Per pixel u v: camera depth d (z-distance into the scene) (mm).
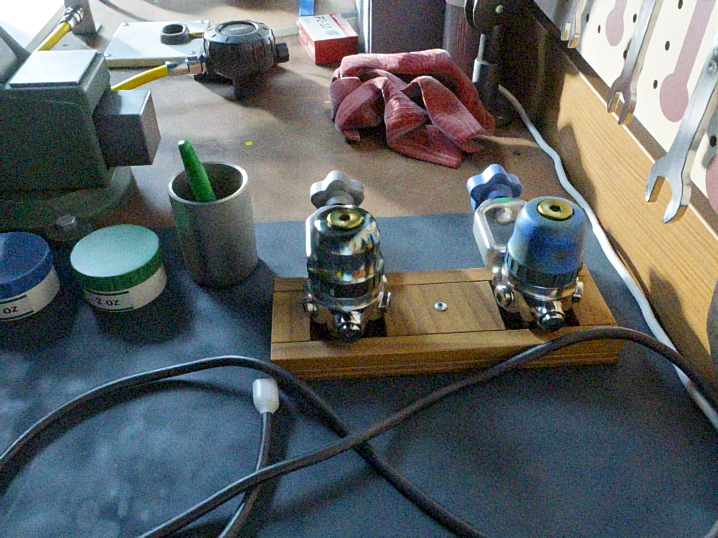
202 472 342
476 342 385
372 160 596
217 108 677
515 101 657
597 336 381
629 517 322
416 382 389
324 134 634
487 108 649
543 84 628
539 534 315
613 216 492
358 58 651
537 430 362
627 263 474
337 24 785
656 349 383
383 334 406
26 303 425
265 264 475
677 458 349
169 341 415
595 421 367
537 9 663
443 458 348
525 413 371
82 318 431
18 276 412
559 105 590
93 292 424
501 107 659
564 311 392
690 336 397
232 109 676
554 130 605
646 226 443
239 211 424
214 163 446
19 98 460
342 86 631
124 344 413
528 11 661
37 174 499
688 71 381
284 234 503
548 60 611
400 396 381
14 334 420
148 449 353
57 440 357
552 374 394
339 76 659
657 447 354
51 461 347
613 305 441
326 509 326
